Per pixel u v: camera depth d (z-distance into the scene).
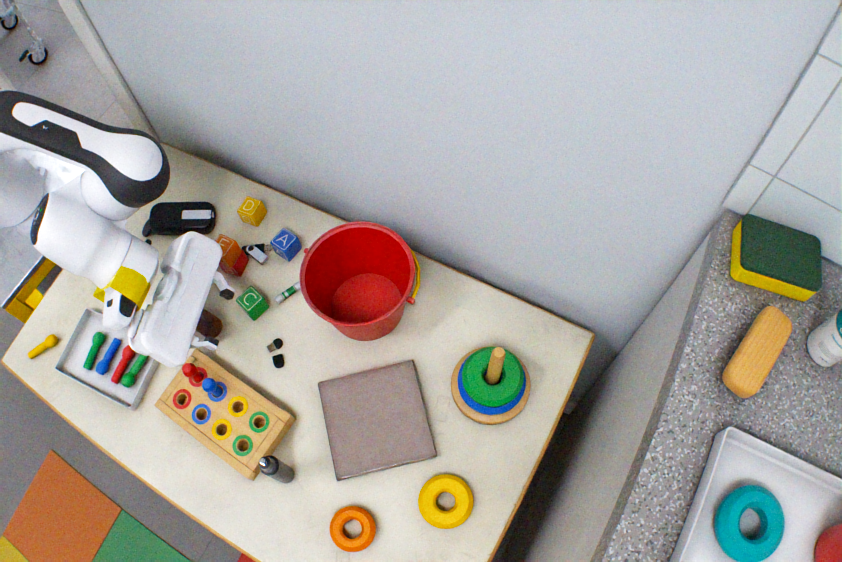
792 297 0.519
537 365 0.905
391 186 0.922
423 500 0.806
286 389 0.909
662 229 0.674
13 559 1.272
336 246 0.909
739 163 0.523
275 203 1.062
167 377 0.927
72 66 2.089
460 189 0.832
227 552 1.290
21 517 1.323
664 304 0.725
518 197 0.777
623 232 0.721
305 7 0.649
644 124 0.553
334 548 0.802
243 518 0.825
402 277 0.924
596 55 0.512
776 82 0.424
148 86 1.033
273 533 0.814
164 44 0.870
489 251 0.942
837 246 0.515
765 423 0.473
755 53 0.414
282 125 0.922
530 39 0.537
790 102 0.421
